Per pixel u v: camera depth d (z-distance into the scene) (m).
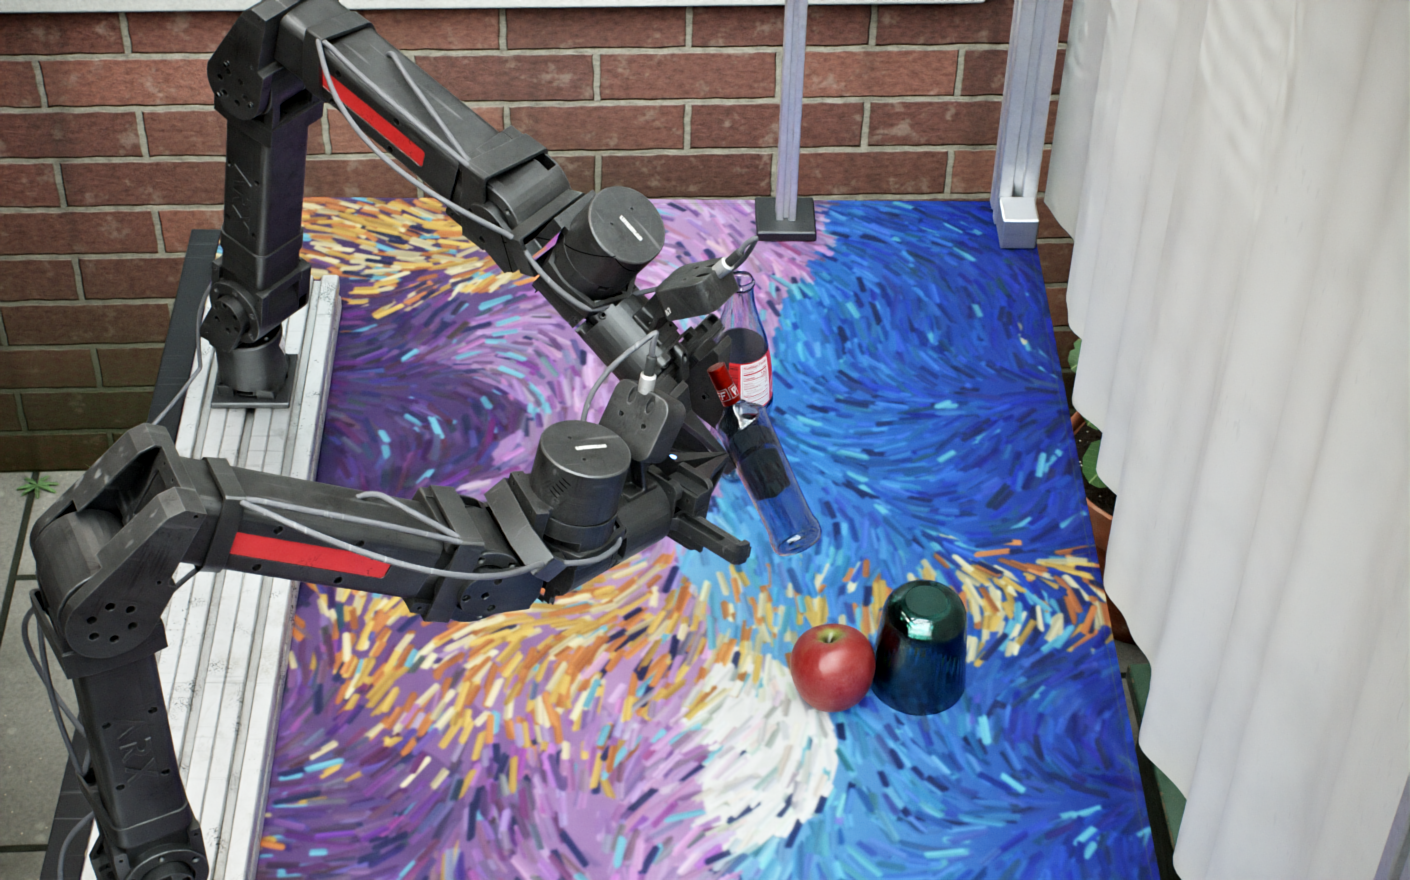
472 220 1.762
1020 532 2.094
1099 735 1.922
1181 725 1.850
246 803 1.798
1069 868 1.823
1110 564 2.023
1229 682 1.670
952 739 1.916
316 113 1.912
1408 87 1.298
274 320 2.056
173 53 2.870
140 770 1.535
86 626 1.415
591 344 1.774
